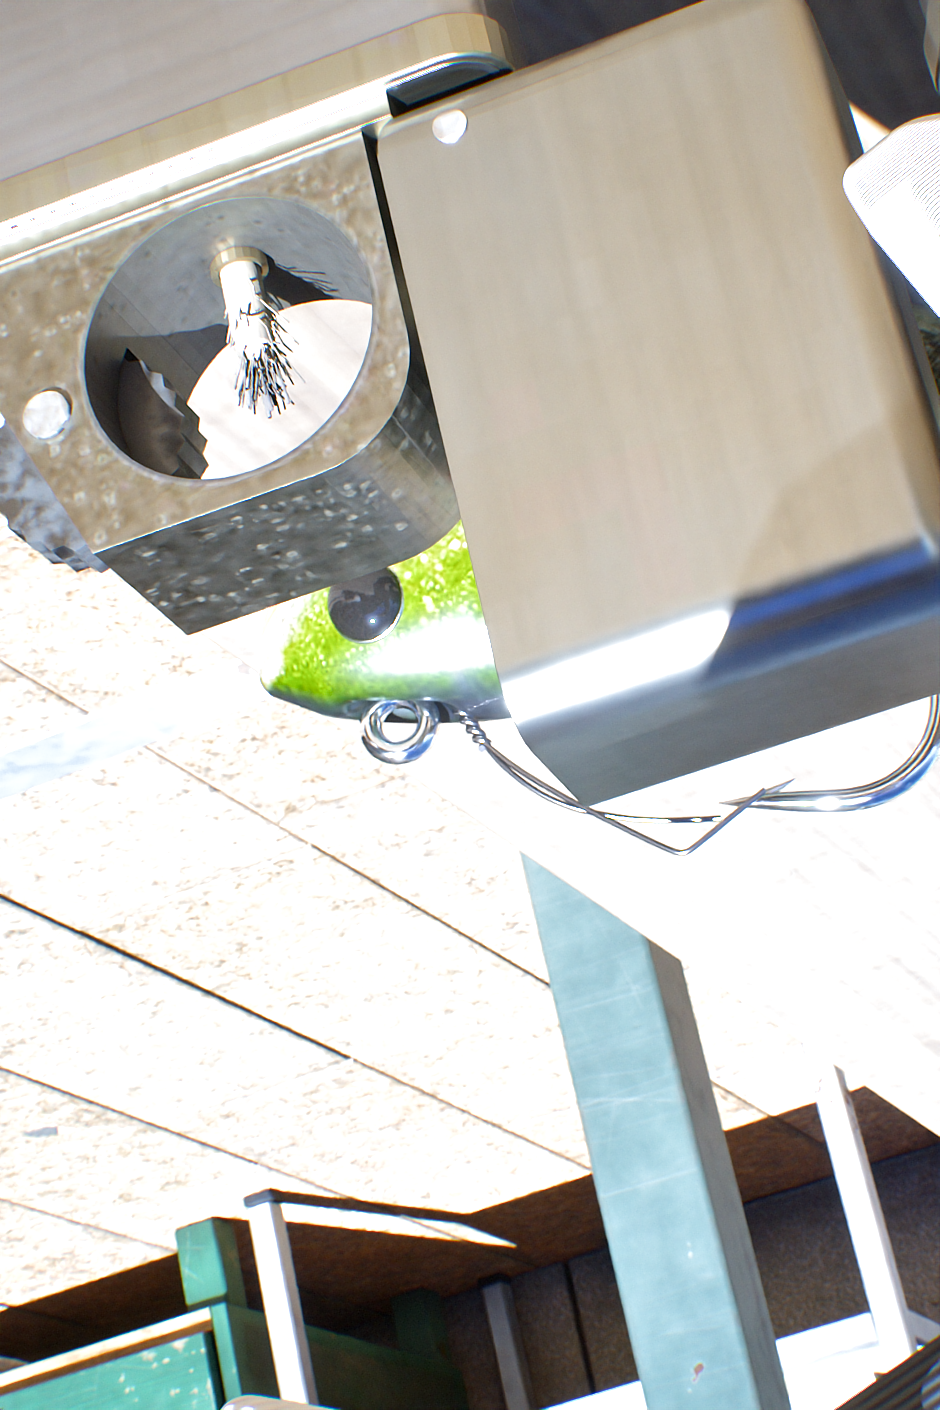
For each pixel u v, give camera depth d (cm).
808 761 38.0
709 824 39.2
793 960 45.1
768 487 15.4
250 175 17.3
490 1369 382.7
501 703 26.3
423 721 26.5
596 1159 185.1
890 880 42.7
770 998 46.6
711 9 16.5
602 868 39.9
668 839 39.4
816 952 45.0
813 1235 371.8
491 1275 382.2
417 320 16.4
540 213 16.4
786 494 15.4
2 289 17.6
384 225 16.9
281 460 16.6
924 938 45.5
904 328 15.7
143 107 17.6
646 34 16.6
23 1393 329.8
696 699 15.6
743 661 15.4
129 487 16.8
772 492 15.4
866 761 38.4
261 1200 326.0
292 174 17.2
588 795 16.5
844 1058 50.4
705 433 15.6
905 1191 369.0
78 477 17.0
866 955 45.6
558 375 16.0
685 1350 179.2
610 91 16.5
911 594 15.2
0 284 17.6
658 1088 184.9
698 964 44.4
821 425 15.5
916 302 28.1
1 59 18.0
